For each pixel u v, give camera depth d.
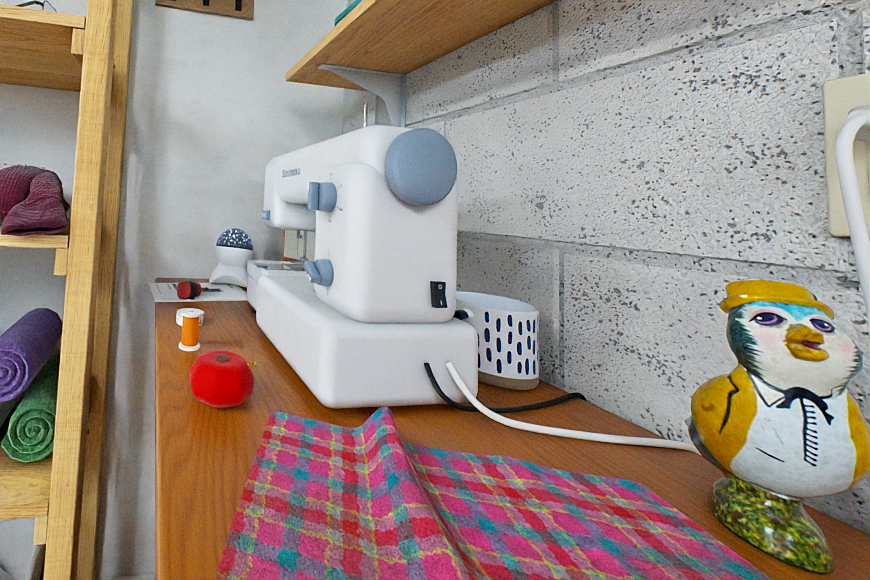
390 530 0.221
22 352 0.595
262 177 0.999
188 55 0.978
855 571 0.222
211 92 0.985
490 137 0.580
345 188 0.381
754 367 0.232
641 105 0.400
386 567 0.201
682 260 0.365
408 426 0.345
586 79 0.457
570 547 0.220
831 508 0.277
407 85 0.782
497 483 0.270
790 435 0.220
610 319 0.415
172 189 0.954
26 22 0.556
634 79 0.407
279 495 0.247
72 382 0.535
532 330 0.431
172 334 0.542
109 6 0.571
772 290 0.238
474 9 0.523
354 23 0.583
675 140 0.372
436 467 0.283
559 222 0.474
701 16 0.358
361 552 0.209
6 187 0.592
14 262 0.878
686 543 0.228
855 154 0.272
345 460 0.285
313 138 1.031
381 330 0.361
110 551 0.885
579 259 0.449
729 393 0.240
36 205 0.549
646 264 0.390
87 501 0.821
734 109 0.335
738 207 0.329
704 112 0.354
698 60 0.360
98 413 0.834
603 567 0.208
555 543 0.223
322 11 1.055
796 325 0.221
